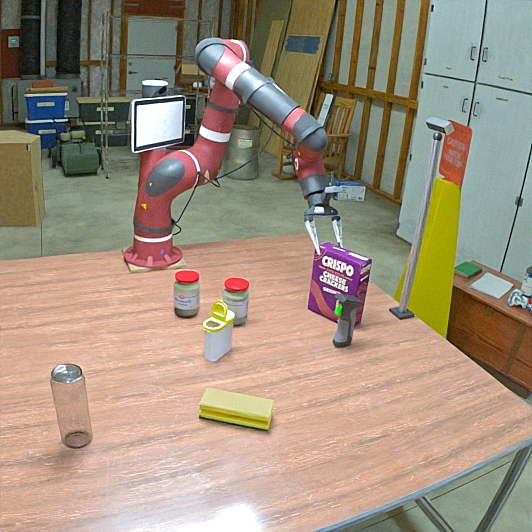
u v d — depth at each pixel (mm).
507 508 1704
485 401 1158
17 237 3730
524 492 1778
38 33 7554
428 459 971
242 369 1220
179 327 1371
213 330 1192
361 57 5846
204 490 863
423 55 4855
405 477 923
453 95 3599
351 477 919
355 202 5355
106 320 1366
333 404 1123
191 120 7264
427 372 1263
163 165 1552
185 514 808
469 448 1003
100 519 772
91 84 8780
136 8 8440
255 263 1810
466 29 3357
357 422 1070
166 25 8799
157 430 995
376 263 3854
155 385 1130
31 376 1102
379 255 4012
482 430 1058
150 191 1566
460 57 3466
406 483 908
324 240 4214
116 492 833
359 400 1142
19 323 1301
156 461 916
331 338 1386
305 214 1441
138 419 1019
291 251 1942
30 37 7497
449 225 2142
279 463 942
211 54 1370
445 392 1187
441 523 1413
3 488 793
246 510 829
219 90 1589
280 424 1048
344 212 4987
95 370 1155
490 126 3310
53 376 859
